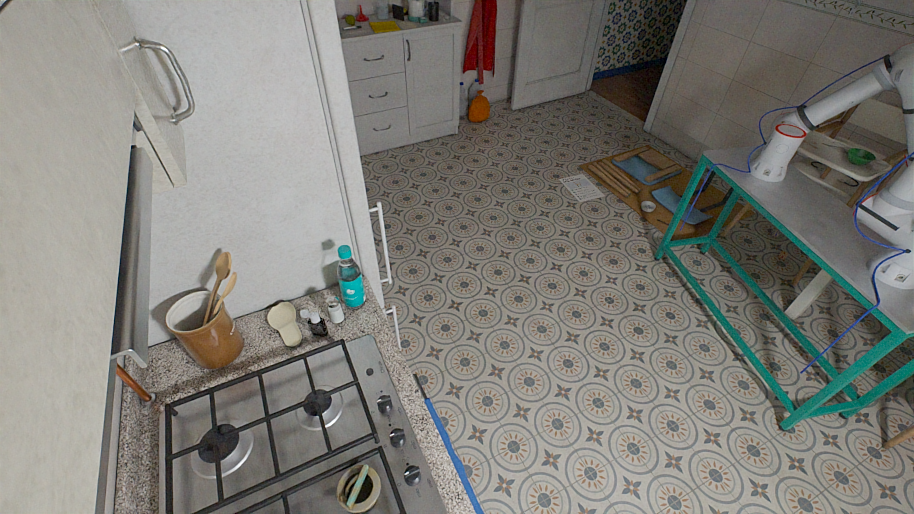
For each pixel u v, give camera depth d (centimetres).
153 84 69.0
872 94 169.8
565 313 232.3
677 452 180.2
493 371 207.1
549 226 283.9
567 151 351.3
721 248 249.9
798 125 187.3
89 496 22.0
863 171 197.5
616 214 293.1
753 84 285.2
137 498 86.3
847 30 233.7
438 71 325.9
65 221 28.5
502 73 400.1
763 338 221.2
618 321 228.6
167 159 65.7
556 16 361.6
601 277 251.3
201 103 82.0
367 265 128.8
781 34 262.2
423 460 91.1
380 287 137.8
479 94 373.8
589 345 217.8
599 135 370.2
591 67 418.7
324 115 94.3
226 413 98.4
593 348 216.5
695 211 291.4
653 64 476.7
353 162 104.4
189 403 100.1
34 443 19.5
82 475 22.0
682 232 279.0
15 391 19.4
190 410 98.9
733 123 305.0
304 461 90.9
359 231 119.0
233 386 103.2
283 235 109.0
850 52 235.4
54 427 21.1
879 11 220.1
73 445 22.0
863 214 152.9
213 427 91.4
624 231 280.6
